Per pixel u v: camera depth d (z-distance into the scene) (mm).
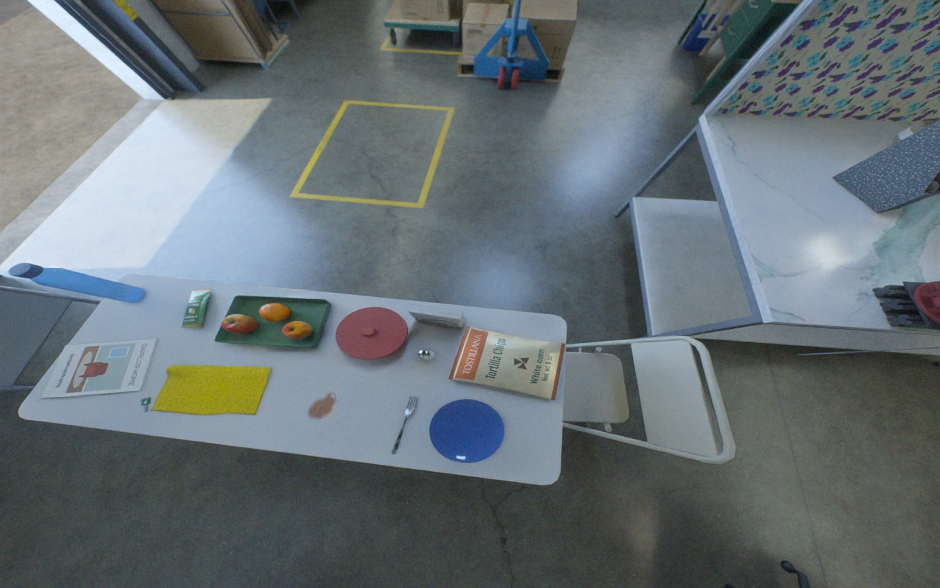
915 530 1185
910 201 877
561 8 2115
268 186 1980
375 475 1269
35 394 725
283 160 2085
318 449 673
